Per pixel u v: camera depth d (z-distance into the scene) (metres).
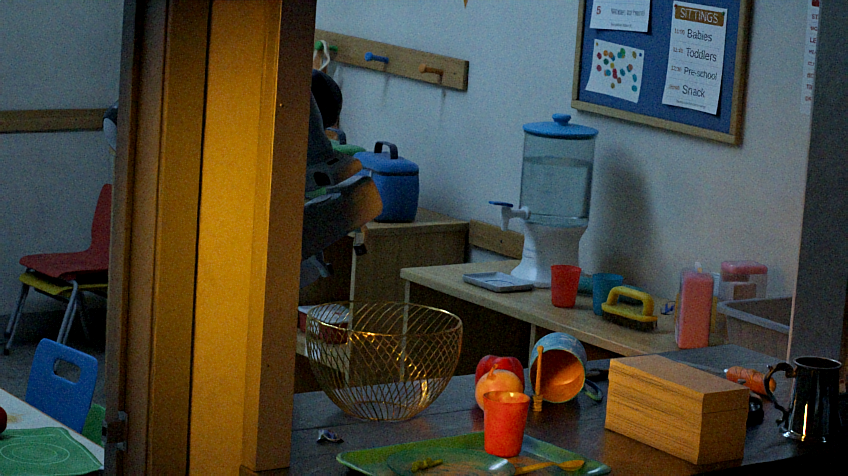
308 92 3.206
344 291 6.279
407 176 5.966
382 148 6.410
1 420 4.718
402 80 6.323
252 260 3.235
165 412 3.178
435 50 6.194
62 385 5.494
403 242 5.956
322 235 3.518
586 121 5.689
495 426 3.392
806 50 5.063
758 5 5.184
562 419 3.668
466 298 5.368
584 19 5.664
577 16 5.706
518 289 5.402
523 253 5.530
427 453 3.360
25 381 7.112
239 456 3.280
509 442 3.396
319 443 3.424
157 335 3.151
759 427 3.696
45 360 5.553
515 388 3.637
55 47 7.548
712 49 5.292
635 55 5.511
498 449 3.398
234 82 3.179
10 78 7.463
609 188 5.624
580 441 3.542
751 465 3.470
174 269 3.152
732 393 3.468
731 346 4.281
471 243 6.060
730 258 5.281
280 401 3.257
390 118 6.374
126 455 3.224
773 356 4.666
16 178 7.533
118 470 3.231
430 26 6.210
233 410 3.262
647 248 5.516
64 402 5.476
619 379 3.602
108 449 3.269
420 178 6.266
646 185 5.513
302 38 3.186
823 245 4.053
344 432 3.496
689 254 5.395
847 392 3.972
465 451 3.372
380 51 6.373
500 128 5.971
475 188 6.066
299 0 3.173
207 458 3.247
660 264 5.479
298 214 3.227
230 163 3.196
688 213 5.394
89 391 5.404
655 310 5.298
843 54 4.001
